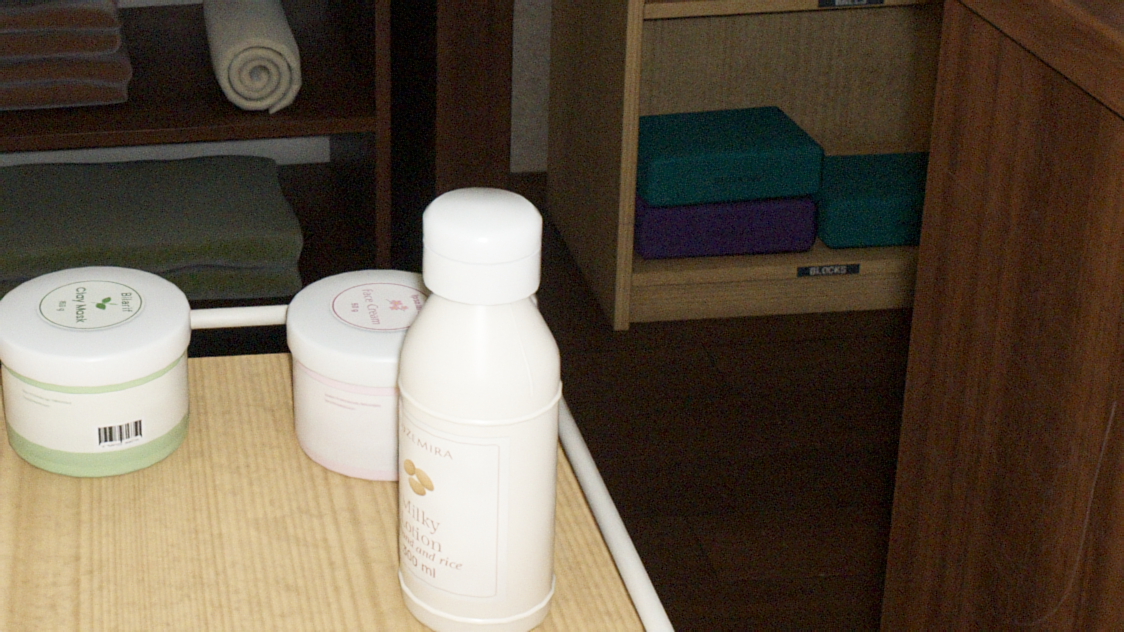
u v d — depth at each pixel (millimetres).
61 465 710
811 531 1995
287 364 783
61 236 2343
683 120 2468
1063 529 750
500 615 602
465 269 570
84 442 704
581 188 2551
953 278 837
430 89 2206
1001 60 780
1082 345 727
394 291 719
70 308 722
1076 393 733
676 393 2270
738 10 2277
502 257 567
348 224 2534
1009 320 786
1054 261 745
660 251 2411
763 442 2160
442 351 581
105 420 701
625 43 2291
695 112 2492
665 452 2152
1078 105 720
